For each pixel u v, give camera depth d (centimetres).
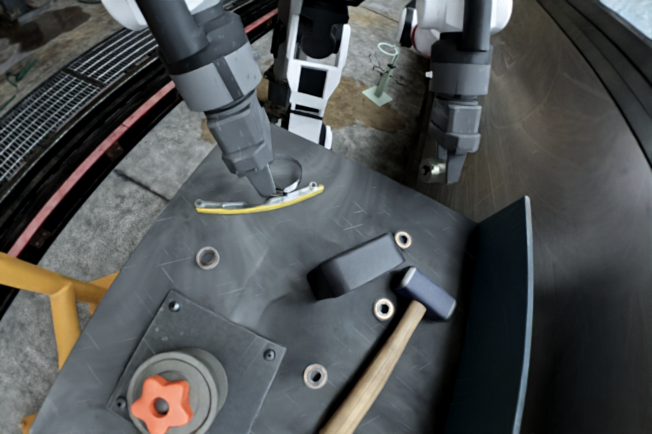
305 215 39.6
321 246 37.9
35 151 113.1
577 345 28.4
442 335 35.4
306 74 72.6
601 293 28.3
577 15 50.5
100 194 116.4
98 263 101.9
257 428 25.3
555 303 35.7
